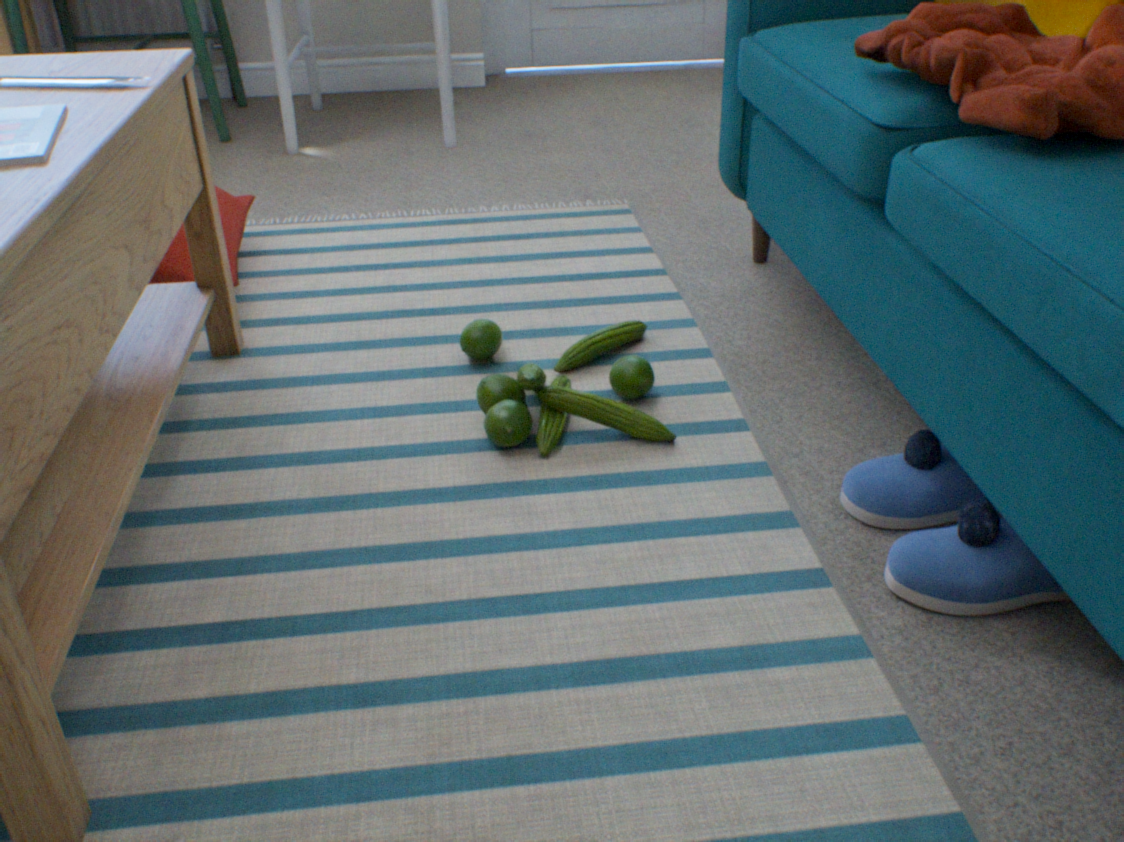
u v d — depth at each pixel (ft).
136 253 3.800
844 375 5.084
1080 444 2.861
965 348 3.467
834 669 3.351
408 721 3.193
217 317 5.266
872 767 3.009
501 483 4.310
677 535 3.981
